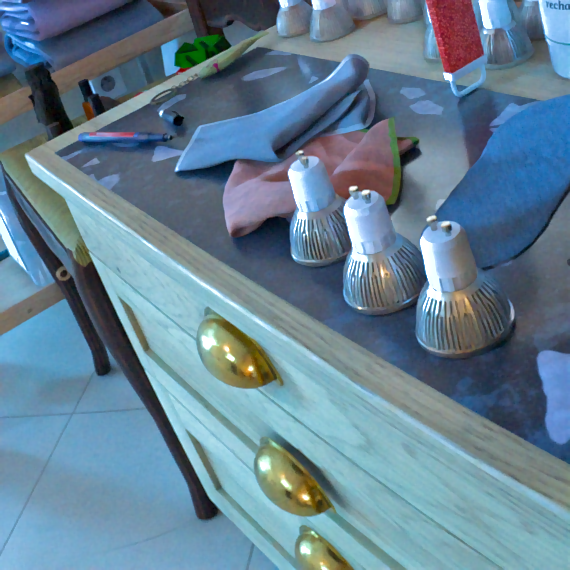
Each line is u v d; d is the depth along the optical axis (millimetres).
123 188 696
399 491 474
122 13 1552
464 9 648
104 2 1480
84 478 1236
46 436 1357
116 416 1363
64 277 1393
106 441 1308
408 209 535
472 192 525
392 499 490
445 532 447
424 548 509
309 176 498
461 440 346
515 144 564
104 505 1170
